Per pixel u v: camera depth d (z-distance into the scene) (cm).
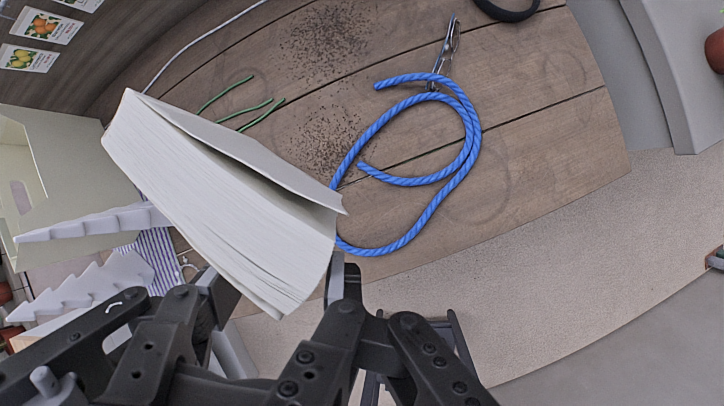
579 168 35.0
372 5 37.8
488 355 119.3
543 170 36.2
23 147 34.7
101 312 6.1
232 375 130.3
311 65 40.3
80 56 35.4
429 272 120.4
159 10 37.8
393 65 38.4
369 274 42.1
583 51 32.6
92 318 5.8
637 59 31.6
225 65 42.7
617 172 33.6
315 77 40.4
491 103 36.6
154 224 38.5
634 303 102.2
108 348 63.9
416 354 6.2
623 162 33.2
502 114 36.5
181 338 5.9
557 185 35.9
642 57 30.3
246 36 41.7
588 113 33.7
